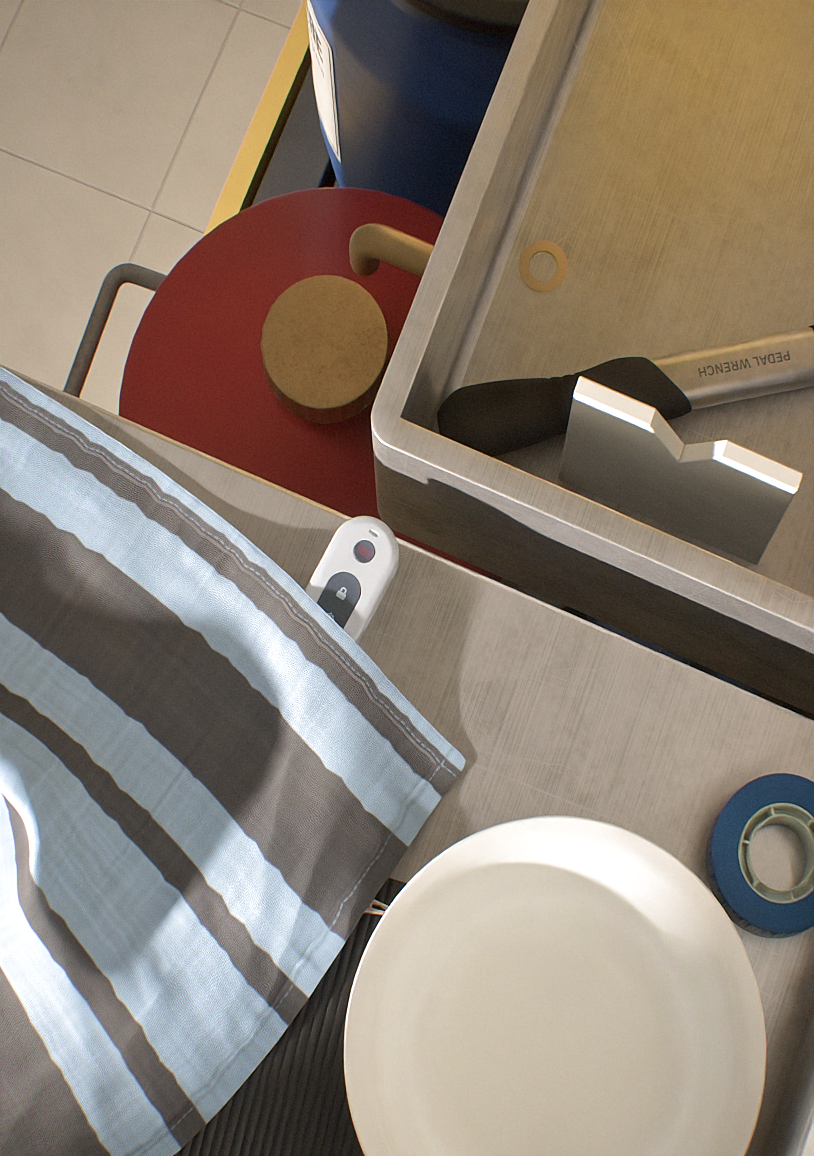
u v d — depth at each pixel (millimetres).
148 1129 802
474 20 1239
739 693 843
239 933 817
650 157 999
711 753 838
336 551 847
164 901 822
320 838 822
